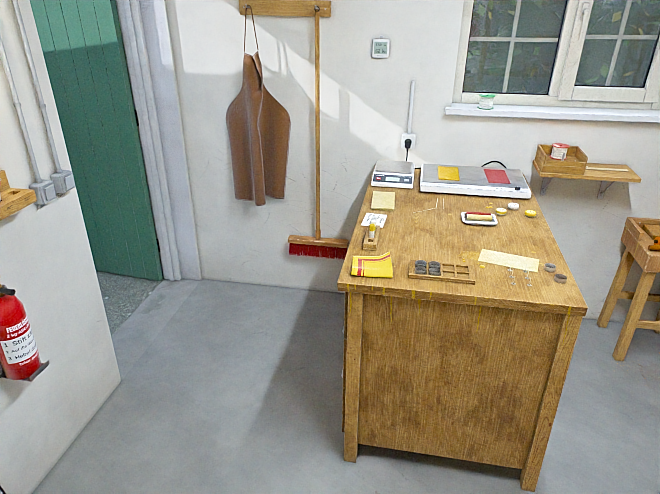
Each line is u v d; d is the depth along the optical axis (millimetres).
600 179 2408
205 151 2933
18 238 1763
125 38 2671
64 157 1953
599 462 2091
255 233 3120
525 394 1790
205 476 2013
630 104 2522
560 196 2688
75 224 2048
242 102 2690
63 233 1984
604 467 2071
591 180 2624
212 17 2594
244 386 2457
